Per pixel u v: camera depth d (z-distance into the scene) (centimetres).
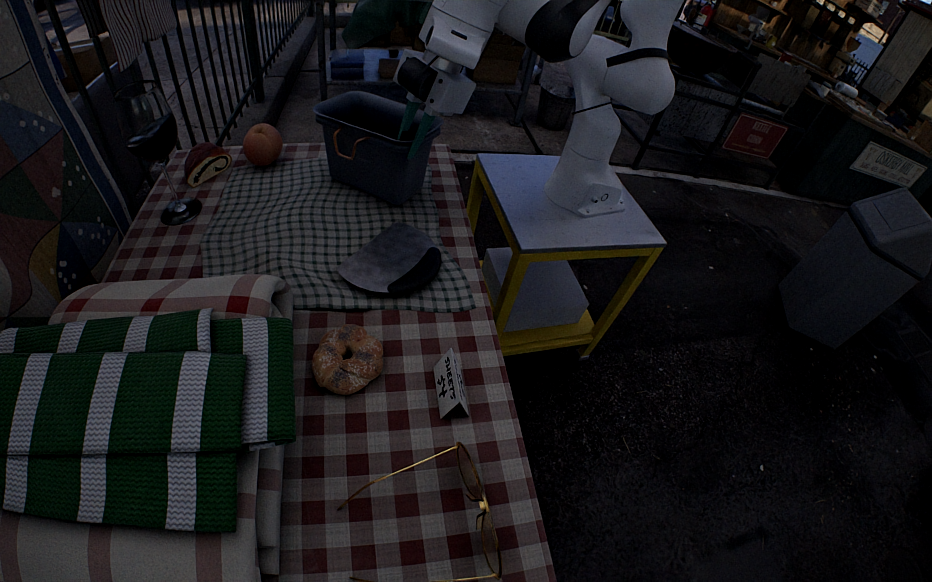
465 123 248.4
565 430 126.5
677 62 216.2
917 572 99.7
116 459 25.8
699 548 105.3
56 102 43.0
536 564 37.2
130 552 24.3
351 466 40.9
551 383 137.1
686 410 137.8
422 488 40.7
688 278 186.5
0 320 34.9
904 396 161.6
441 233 66.4
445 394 46.2
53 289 46.7
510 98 288.9
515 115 254.1
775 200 272.4
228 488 27.8
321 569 33.7
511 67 236.3
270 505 33.9
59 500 23.3
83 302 35.2
